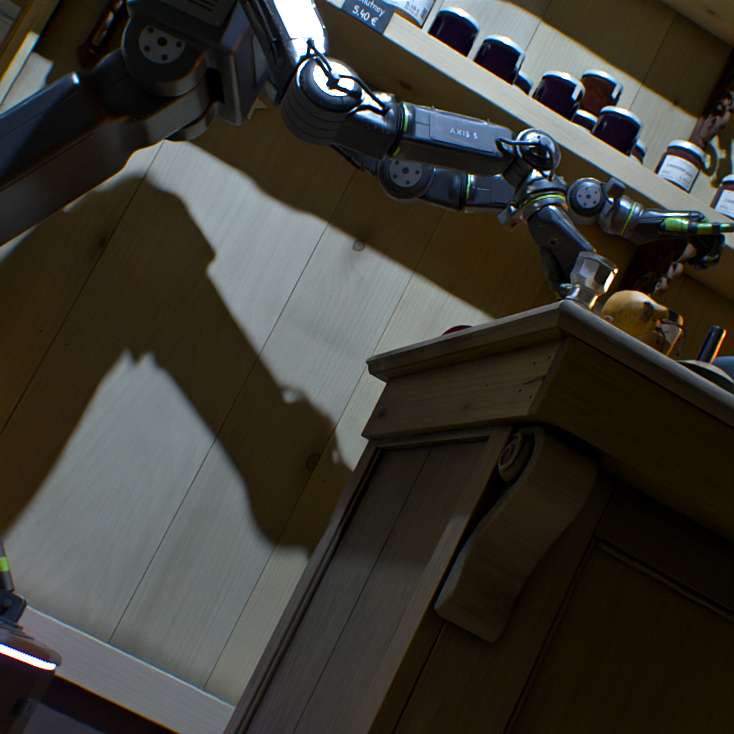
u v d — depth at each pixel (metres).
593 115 2.879
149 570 2.678
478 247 2.897
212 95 2.368
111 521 2.666
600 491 1.630
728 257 2.839
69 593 2.637
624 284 2.965
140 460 2.688
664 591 1.654
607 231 2.519
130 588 2.666
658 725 1.639
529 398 1.568
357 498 2.025
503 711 1.581
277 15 2.016
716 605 1.662
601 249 2.968
